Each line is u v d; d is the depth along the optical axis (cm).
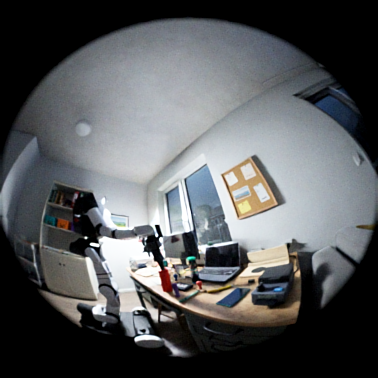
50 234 57.9
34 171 56.7
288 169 60.6
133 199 211.7
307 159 48.2
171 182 192.2
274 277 17.5
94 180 166.0
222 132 121.0
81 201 46.5
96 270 38.8
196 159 147.8
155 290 35.6
